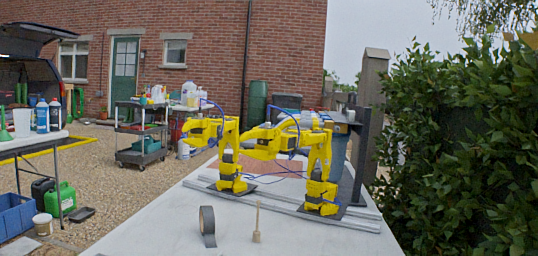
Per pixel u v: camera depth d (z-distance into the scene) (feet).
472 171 2.252
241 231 2.422
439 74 3.220
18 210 5.315
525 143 1.564
